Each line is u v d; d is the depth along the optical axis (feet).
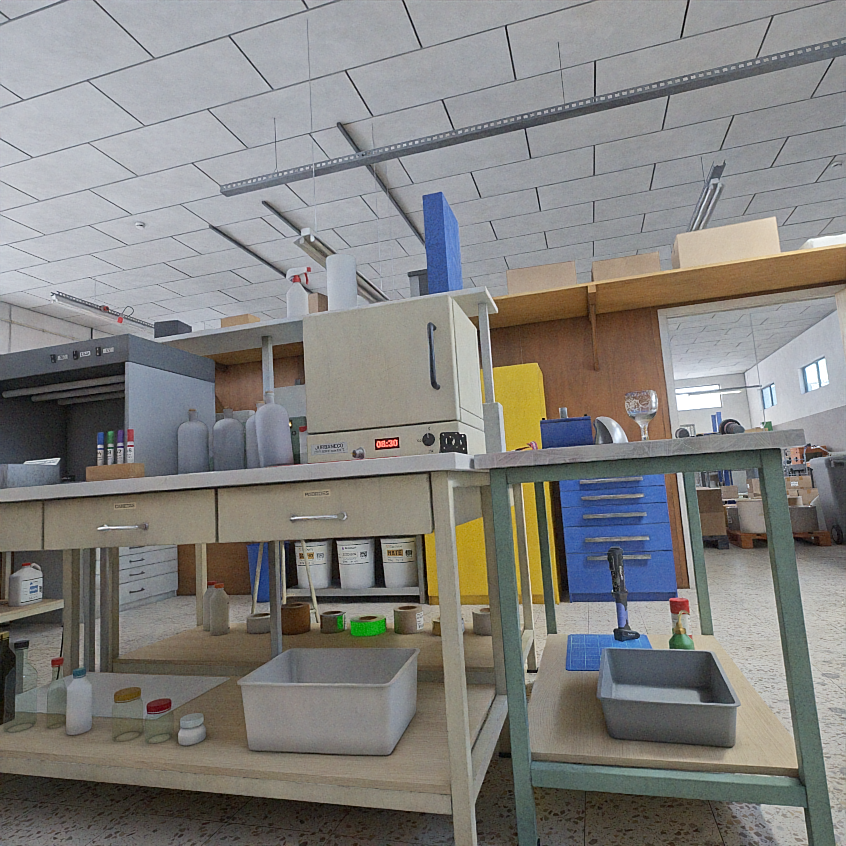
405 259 26.771
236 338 7.400
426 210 6.511
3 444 6.738
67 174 18.301
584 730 4.700
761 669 7.715
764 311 39.773
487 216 23.008
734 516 20.869
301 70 14.479
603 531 12.545
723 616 10.618
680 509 13.546
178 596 16.983
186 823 4.896
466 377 5.388
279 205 21.080
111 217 21.167
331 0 12.484
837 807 4.526
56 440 7.416
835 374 41.680
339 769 4.305
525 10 13.069
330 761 4.443
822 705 6.446
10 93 14.626
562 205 22.494
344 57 14.139
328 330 5.302
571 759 4.305
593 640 7.246
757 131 18.379
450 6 12.828
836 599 11.366
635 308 14.272
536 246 26.260
